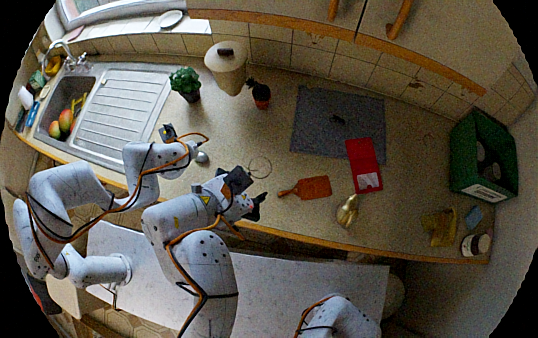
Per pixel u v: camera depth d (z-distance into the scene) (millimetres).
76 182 352
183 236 379
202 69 984
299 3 340
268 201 825
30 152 1666
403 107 940
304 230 798
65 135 1082
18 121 931
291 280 770
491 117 782
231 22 786
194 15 398
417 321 1142
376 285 759
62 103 1111
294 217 810
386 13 307
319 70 938
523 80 451
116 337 1273
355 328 447
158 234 369
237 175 493
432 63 362
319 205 822
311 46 824
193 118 914
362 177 844
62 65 1057
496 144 811
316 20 366
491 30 211
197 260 330
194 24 877
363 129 901
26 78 944
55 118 1077
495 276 633
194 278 315
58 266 381
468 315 699
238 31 826
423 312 1128
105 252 776
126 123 915
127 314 1448
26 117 949
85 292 1149
